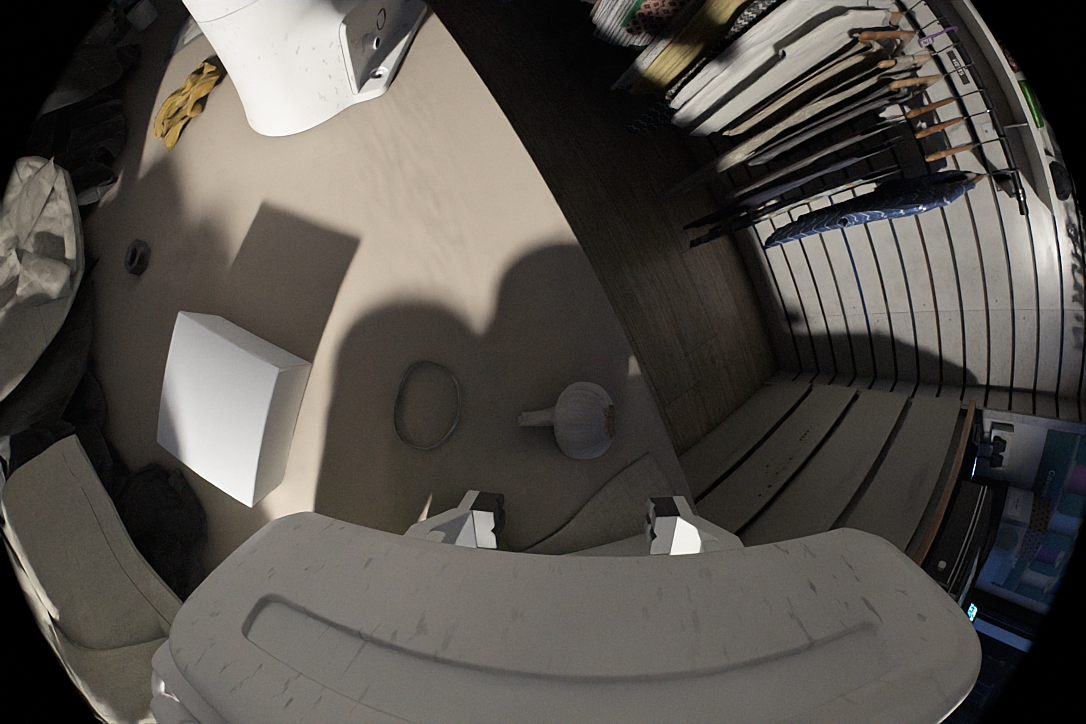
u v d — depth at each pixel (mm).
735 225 833
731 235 1290
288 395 193
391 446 240
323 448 226
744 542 691
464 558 78
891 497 475
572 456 236
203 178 177
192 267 184
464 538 114
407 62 217
